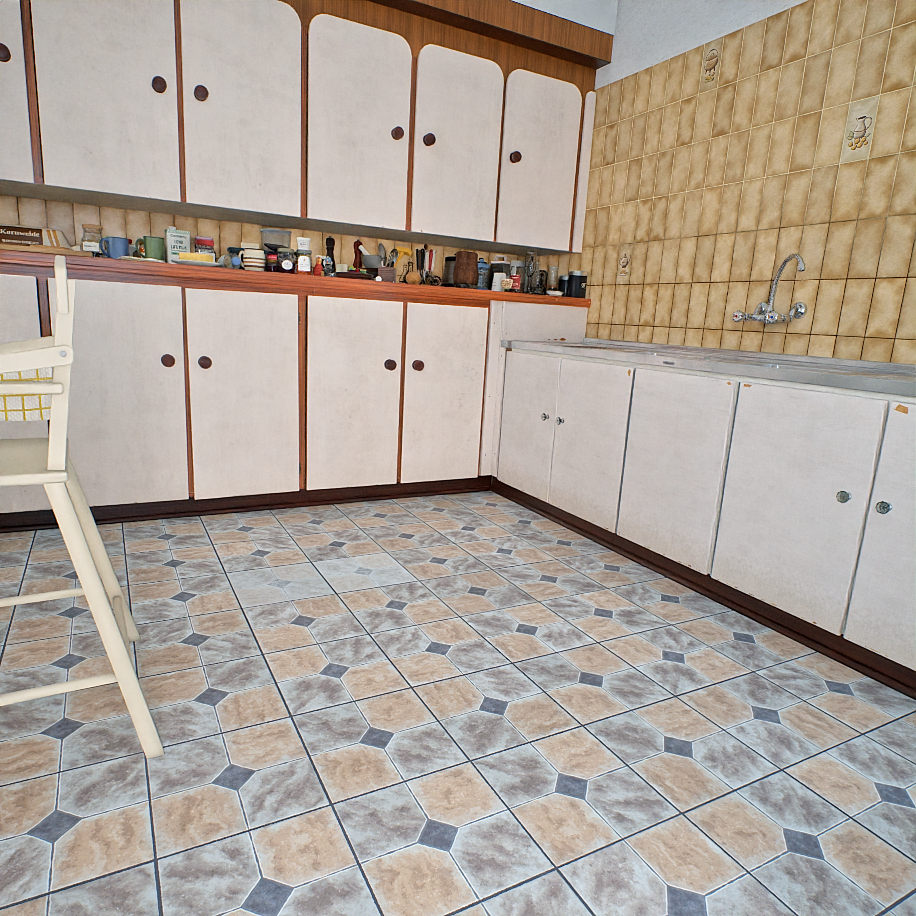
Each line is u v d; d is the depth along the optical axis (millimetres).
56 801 1179
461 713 1513
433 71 2924
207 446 2727
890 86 2123
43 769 1256
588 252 3472
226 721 1434
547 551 2625
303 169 2771
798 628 1982
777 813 1254
